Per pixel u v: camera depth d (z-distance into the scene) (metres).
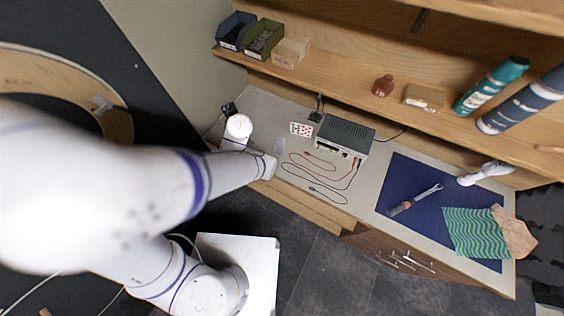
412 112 0.607
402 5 0.545
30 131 0.189
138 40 0.565
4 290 0.543
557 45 0.466
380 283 1.386
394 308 1.319
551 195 0.746
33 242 0.148
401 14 0.562
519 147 0.540
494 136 0.559
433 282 1.383
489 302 1.324
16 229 0.144
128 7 0.513
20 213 0.145
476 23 0.502
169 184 0.236
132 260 0.402
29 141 0.177
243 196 1.710
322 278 1.408
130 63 0.573
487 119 0.542
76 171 0.165
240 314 0.772
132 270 0.421
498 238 0.727
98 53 0.499
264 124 1.044
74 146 0.183
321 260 1.462
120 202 0.178
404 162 0.918
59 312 0.721
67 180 0.159
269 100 1.126
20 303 0.593
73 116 0.509
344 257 1.468
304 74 0.701
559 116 0.571
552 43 0.467
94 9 0.459
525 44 0.490
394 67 0.689
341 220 1.174
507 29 0.484
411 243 0.755
